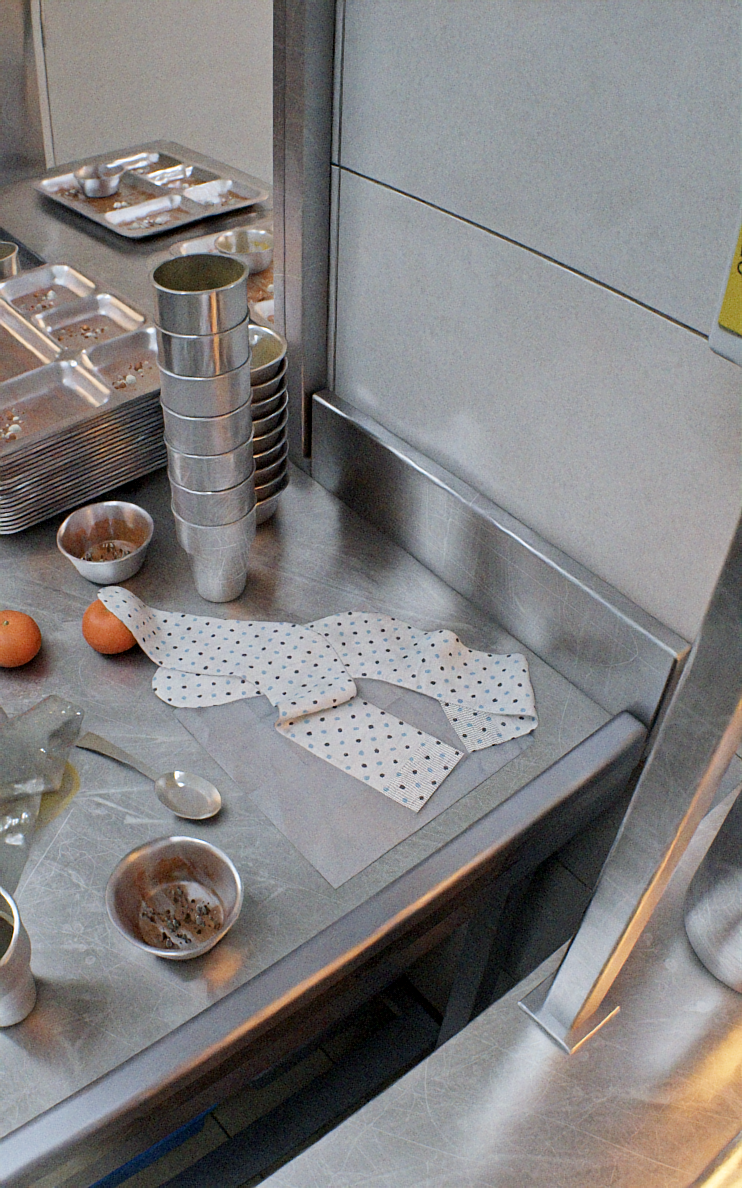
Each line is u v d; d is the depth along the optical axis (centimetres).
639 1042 56.3
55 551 90.3
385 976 67.0
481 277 72.2
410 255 77.3
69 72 217.3
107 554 89.8
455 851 66.2
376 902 63.1
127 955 61.4
